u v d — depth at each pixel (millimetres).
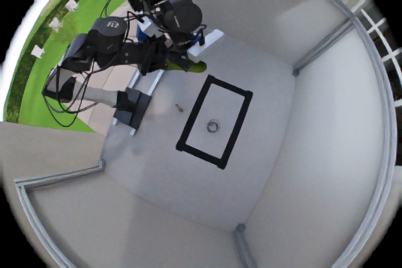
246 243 411
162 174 580
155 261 223
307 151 385
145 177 577
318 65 416
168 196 567
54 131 629
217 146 595
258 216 481
